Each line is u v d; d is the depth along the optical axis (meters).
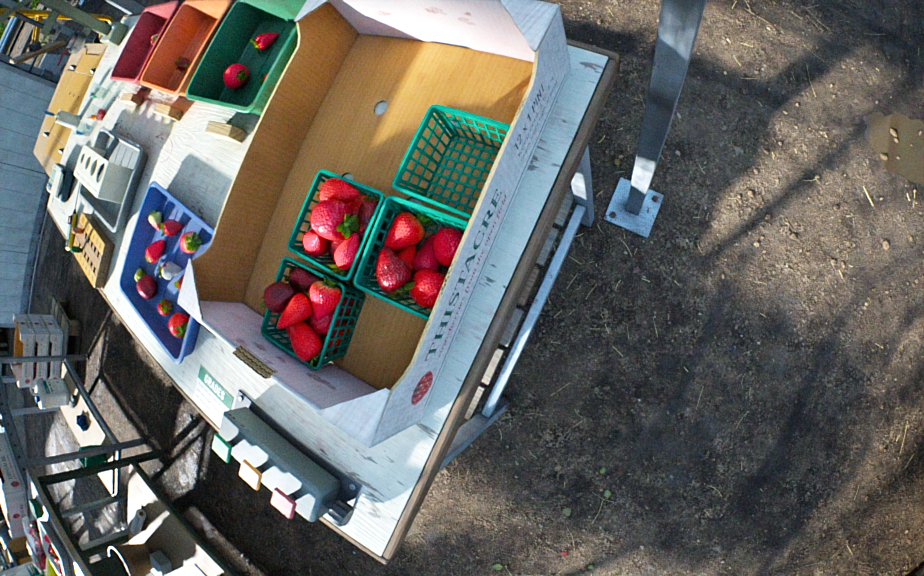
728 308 1.163
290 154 0.541
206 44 0.563
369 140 0.520
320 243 0.452
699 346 1.182
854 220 1.047
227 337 0.424
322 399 0.400
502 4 0.366
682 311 1.202
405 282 0.429
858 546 0.939
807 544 1.007
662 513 1.168
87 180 0.656
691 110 1.220
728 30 1.186
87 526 2.203
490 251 0.464
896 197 0.995
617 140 1.282
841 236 1.061
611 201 1.271
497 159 0.377
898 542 0.881
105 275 0.706
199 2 0.595
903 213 0.984
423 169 0.469
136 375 1.895
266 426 0.529
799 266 1.104
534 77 0.368
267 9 0.564
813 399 1.059
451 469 1.360
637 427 1.216
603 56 0.451
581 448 1.257
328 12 0.469
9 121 1.911
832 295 1.063
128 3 0.875
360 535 0.497
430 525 1.367
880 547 0.906
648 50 1.266
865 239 1.033
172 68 0.676
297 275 0.458
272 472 0.474
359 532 0.498
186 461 1.740
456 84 0.493
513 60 0.476
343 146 0.531
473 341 0.472
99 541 1.448
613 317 1.258
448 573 1.338
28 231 2.484
